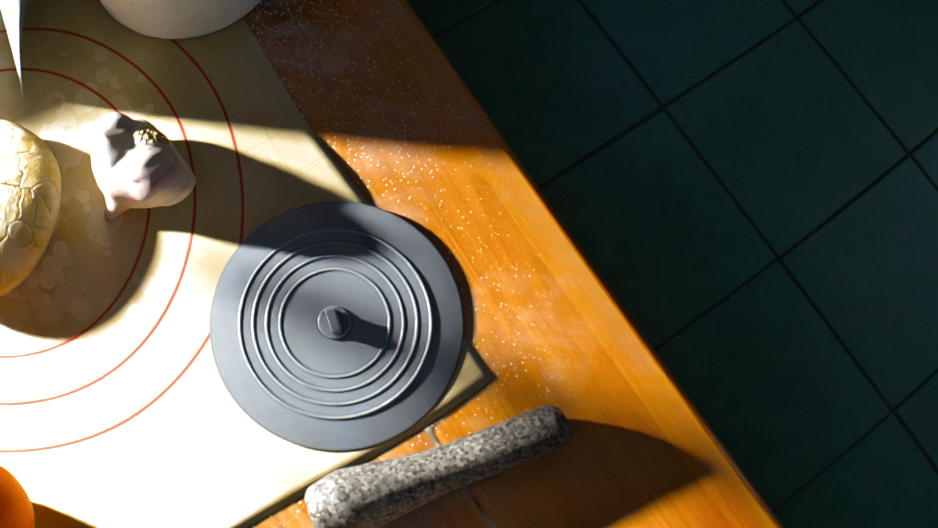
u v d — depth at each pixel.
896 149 1.563
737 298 1.439
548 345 0.545
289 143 0.598
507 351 0.543
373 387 0.524
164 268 0.554
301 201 0.578
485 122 0.611
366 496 0.467
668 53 1.637
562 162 1.539
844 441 1.330
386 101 0.615
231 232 0.567
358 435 0.513
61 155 0.587
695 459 0.514
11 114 0.598
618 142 1.558
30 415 0.507
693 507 0.501
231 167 0.588
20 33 0.623
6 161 0.546
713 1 1.688
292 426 0.513
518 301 0.557
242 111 0.607
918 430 1.336
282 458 0.507
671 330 1.414
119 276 0.551
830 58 1.643
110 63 0.618
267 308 0.541
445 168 0.595
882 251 1.477
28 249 0.529
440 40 1.634
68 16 0.633
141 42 0.626
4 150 0.551
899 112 1.596
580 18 1.663
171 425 0.512
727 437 1.336
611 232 1.486
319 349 0.532
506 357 0.541
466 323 0.550
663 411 0.528
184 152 0.591
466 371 0.535
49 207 0.542
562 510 0.500
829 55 1.646
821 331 1.414
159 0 0.580
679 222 1.496
